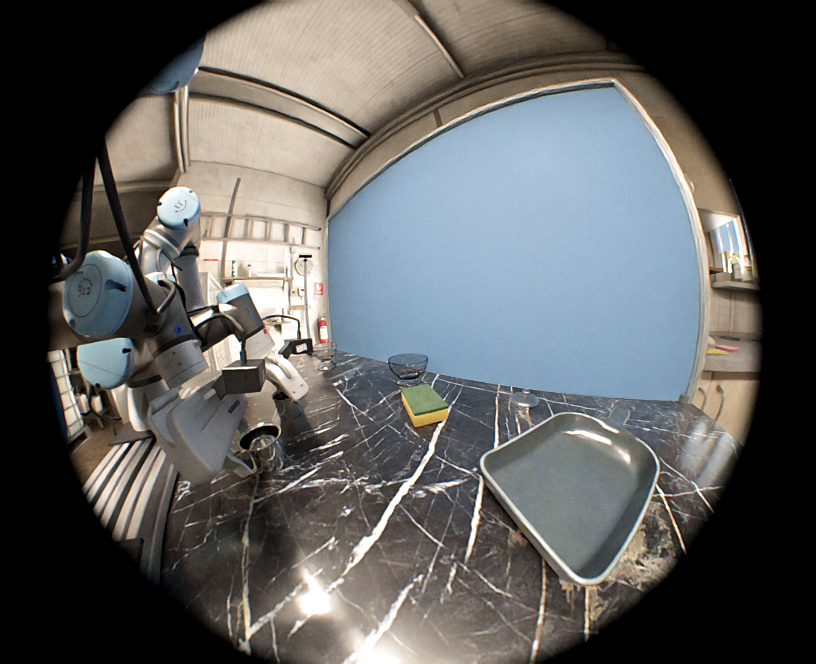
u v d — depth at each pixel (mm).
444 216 448
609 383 215
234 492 96
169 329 82
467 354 468
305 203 2062
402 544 84
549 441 169
